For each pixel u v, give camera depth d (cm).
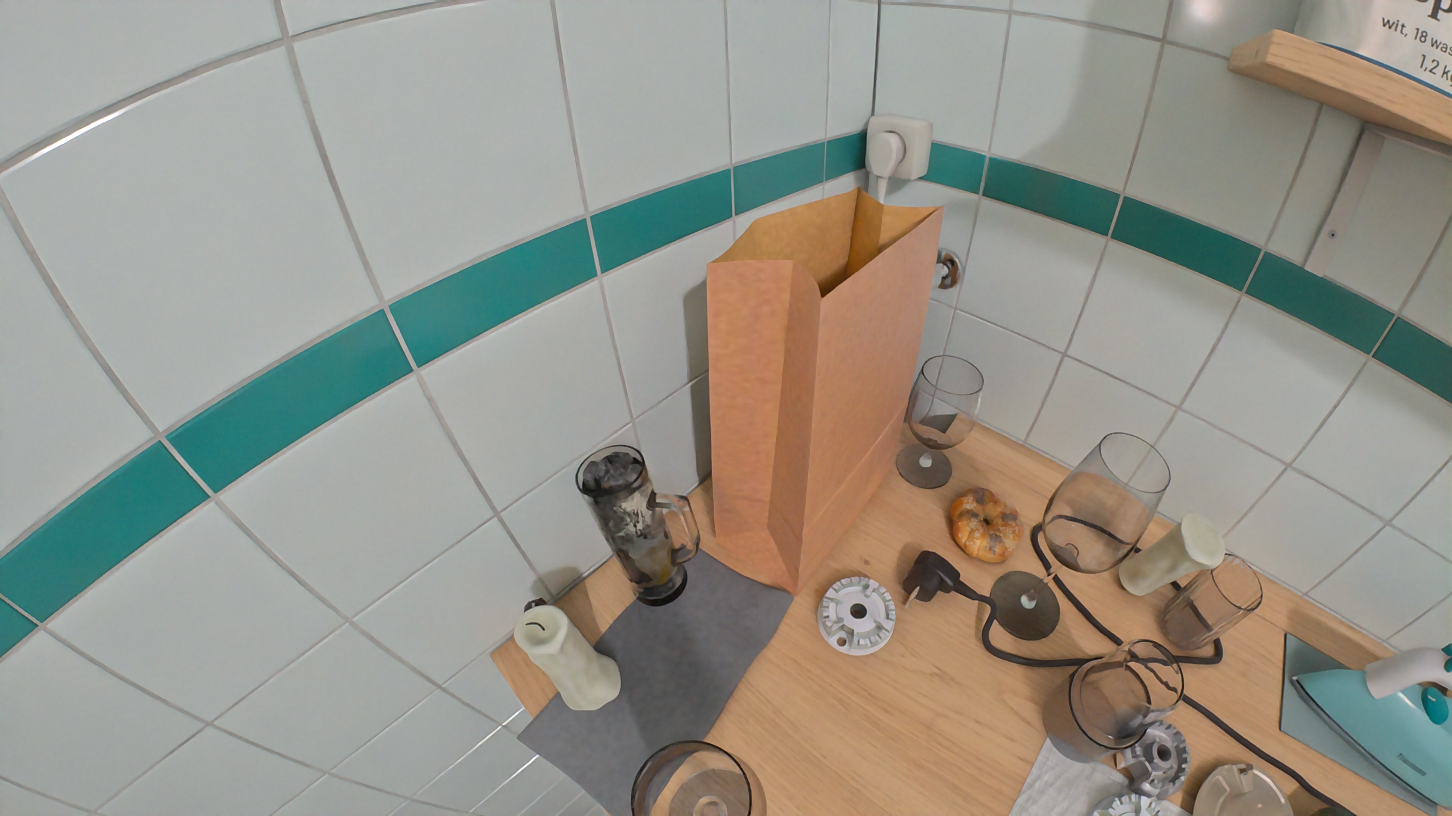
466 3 19.9
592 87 28.0
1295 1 19.5
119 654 15.0
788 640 43.5
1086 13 32.3
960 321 60.0
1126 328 44.8
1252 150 28.1
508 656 41.8
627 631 44.1
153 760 16.9
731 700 39.2
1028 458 59.3
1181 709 32.9
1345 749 23.8
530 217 29.2
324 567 26.2
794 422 35.8
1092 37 33.1
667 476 53.4
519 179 27.4
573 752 35.1
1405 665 20.3
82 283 11.0
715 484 45.3
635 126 31.8
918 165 50.2
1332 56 12.4
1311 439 33.3
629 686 40.0
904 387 48.9
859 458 45.0
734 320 33.2
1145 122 34.0
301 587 25.1
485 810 52.9
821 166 50.4
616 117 30.4
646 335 42.0
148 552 16.3
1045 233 46.6
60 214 9.3
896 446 56.8
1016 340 55.5
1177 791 27.4
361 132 19.2
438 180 23.6
